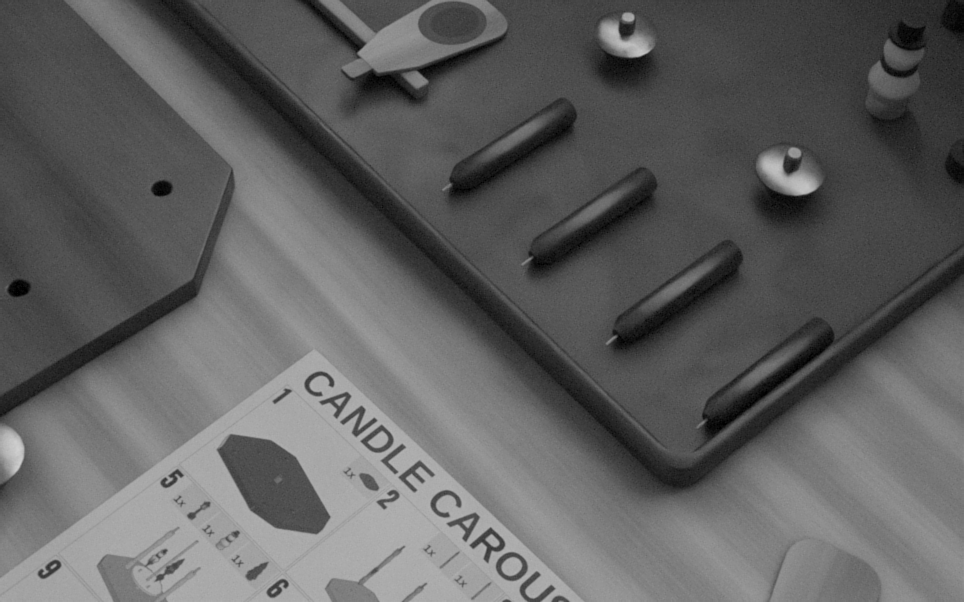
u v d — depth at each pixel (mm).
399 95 848
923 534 728
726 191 822
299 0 882
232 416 744
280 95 825
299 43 865
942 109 858
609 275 790
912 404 765
